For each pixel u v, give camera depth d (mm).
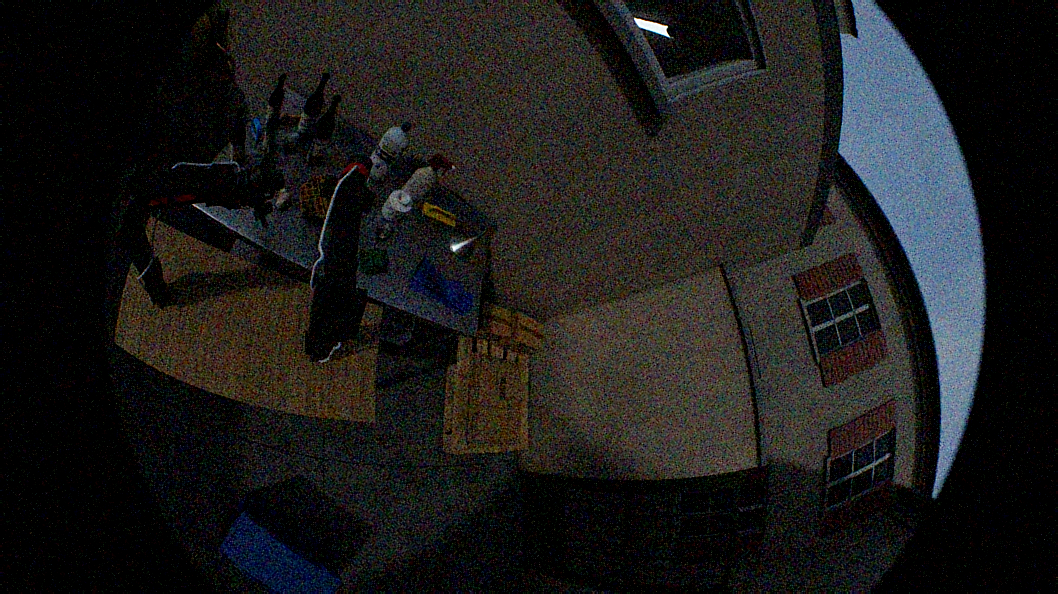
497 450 1787
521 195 1142
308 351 464
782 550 1320
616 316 2058
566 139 876
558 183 1079
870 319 1839
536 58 585
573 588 1182
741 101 598
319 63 403
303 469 758
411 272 898
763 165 834
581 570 2076
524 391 2256
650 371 1715
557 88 685
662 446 1440
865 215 2005
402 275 862
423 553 1039
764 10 226
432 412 1616
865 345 1762
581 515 2495
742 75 502
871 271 1891
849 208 2343
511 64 601
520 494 1945
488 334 1922
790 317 2971
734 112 651
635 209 1209
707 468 1186
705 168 930
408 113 714
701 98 641
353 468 1013
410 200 865
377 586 639
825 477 1514
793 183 867
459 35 485
